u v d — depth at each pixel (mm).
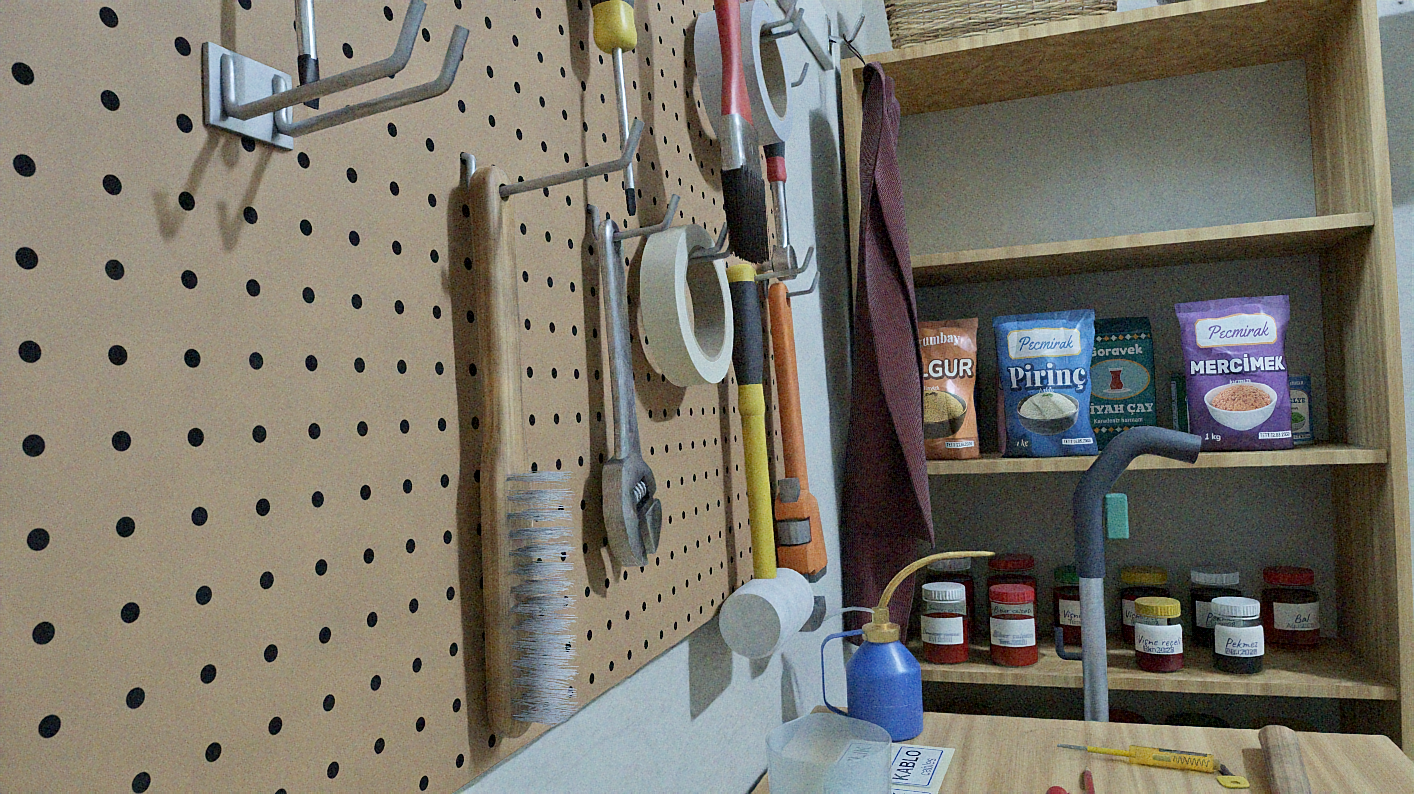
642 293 586
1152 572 1403
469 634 414
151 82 273
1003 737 898
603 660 536
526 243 478
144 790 260
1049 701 1545
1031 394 1334
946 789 785
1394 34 1376
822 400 1201
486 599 408
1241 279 1437
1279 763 737
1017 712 1502
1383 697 1155
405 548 375
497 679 407
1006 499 1567
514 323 422
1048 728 915
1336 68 1259
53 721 236
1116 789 763
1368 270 1188
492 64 454
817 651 1111
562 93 522
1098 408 1419
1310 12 1224
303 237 330
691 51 729
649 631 599
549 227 501
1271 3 1191
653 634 604
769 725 912
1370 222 1156
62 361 244
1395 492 1139
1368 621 1251
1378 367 1171
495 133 454
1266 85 1420
